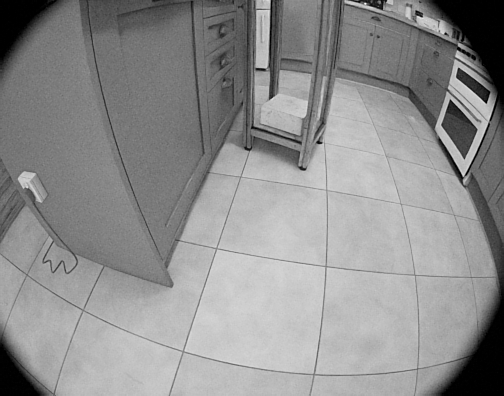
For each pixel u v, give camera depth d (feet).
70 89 1.070
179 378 1.974
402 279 2.657
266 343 2.265
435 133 5.330
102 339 2.171
